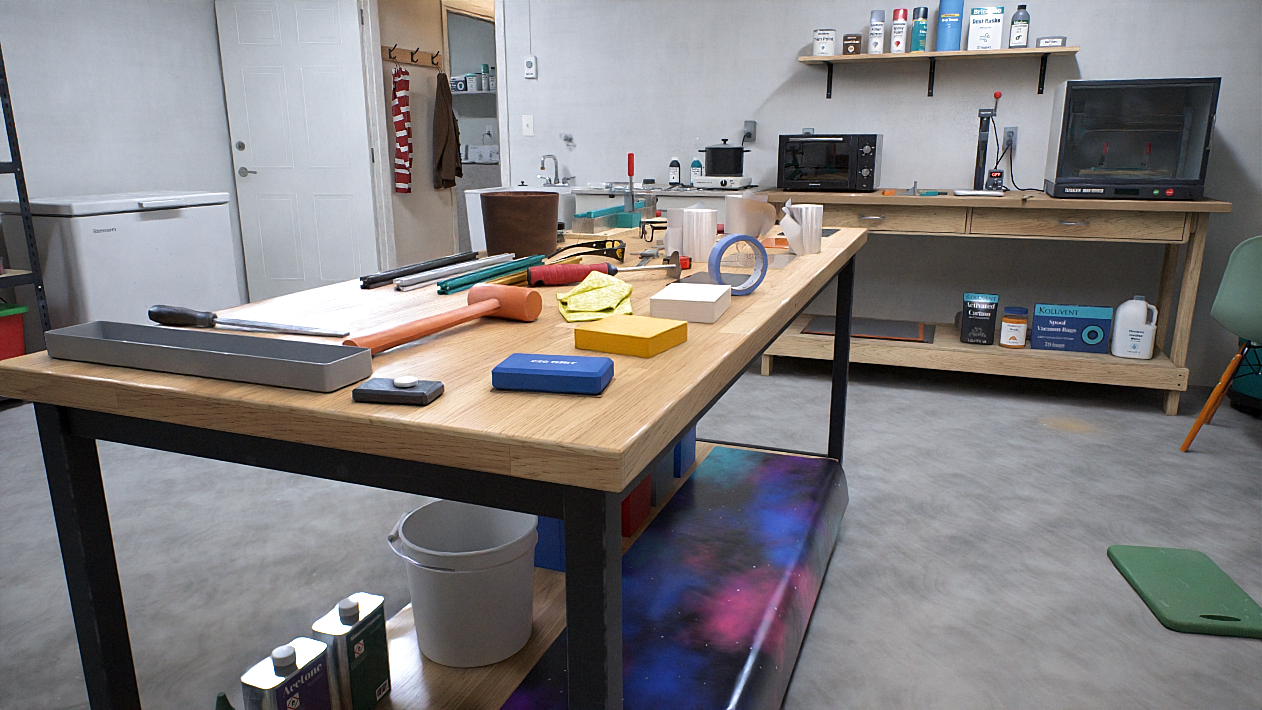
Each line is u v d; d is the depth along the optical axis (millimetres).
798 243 1753
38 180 4237
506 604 1465
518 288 1128
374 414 753
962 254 4148
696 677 1444
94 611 1009
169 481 2846
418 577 1447
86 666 1038
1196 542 2393
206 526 2513
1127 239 3365
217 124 5218
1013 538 2420
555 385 805
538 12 4652
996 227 3529
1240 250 2839
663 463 2143
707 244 1675
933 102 4037
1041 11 3790
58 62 4279
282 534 2460
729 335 1052
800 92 4248
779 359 4398
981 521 2529
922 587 2158
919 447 3137
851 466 2957
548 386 807
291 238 5378
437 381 808
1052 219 3446
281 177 5287
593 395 803
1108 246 3910
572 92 4688
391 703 1381
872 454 3069
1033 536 2432
